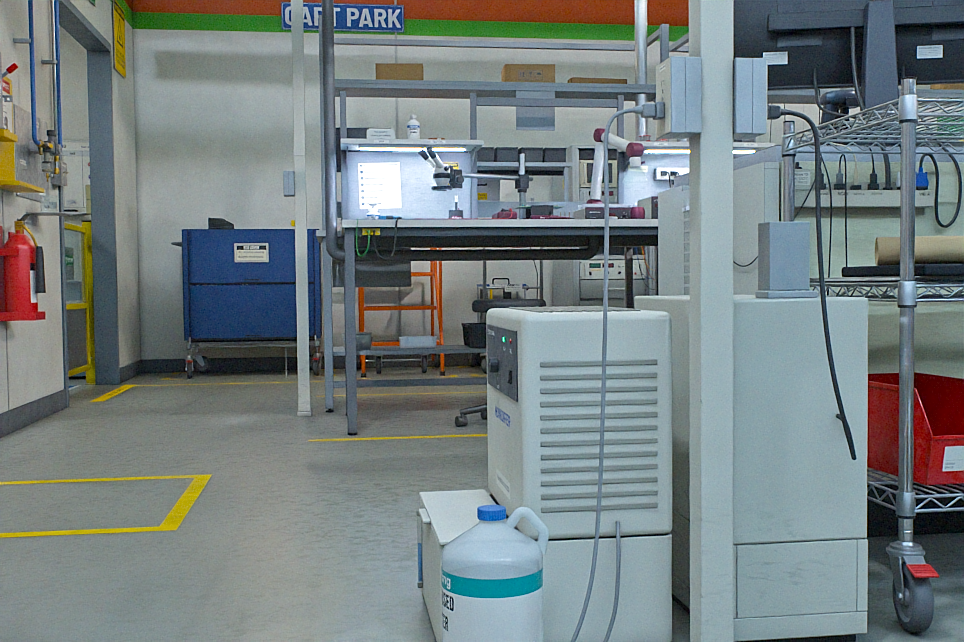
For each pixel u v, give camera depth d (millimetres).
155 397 5993
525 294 7655
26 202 4888
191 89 7661
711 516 1670
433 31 7896
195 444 4191
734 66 1642
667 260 3151
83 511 2957
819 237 1691
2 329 4504
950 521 2594
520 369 1740
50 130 5037
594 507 1750
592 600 1758
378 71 5208
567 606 1753
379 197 5076
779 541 1777
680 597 2000
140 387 6601
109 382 6814
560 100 5173
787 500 1775
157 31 7610
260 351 7810
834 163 2459
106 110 6742
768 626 1779
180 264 7701
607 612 1763
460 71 7939
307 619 1980
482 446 4062
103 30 6605
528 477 1735
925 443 1966
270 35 7727
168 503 3054
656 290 6073
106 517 2876
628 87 5343
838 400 1679
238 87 7709
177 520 2826
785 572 1780
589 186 7426
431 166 4871
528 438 1732
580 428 1741
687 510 1951
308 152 7801
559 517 1744
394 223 4355
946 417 2236
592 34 8072
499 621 1539
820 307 1769
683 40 5550
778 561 1777
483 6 7943
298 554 2459
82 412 5308
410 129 4978
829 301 1771
